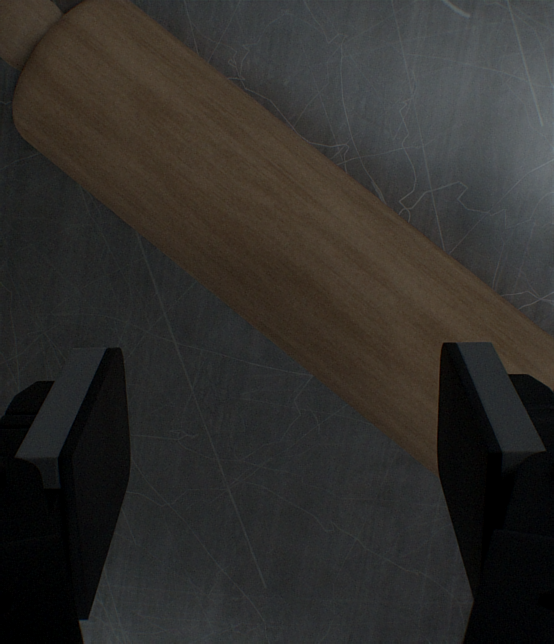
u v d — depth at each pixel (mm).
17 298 284
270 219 219
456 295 220
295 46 251
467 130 245
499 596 79
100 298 278
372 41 246
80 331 281
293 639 283
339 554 275
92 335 281
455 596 269
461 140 245
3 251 282
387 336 217
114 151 224
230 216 220
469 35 240
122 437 149
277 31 251
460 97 244
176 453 281
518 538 86
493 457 114
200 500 282
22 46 238
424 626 273
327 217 220
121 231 272
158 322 275
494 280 250
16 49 239
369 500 269
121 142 223
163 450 282
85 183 236
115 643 298
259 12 252
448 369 142
